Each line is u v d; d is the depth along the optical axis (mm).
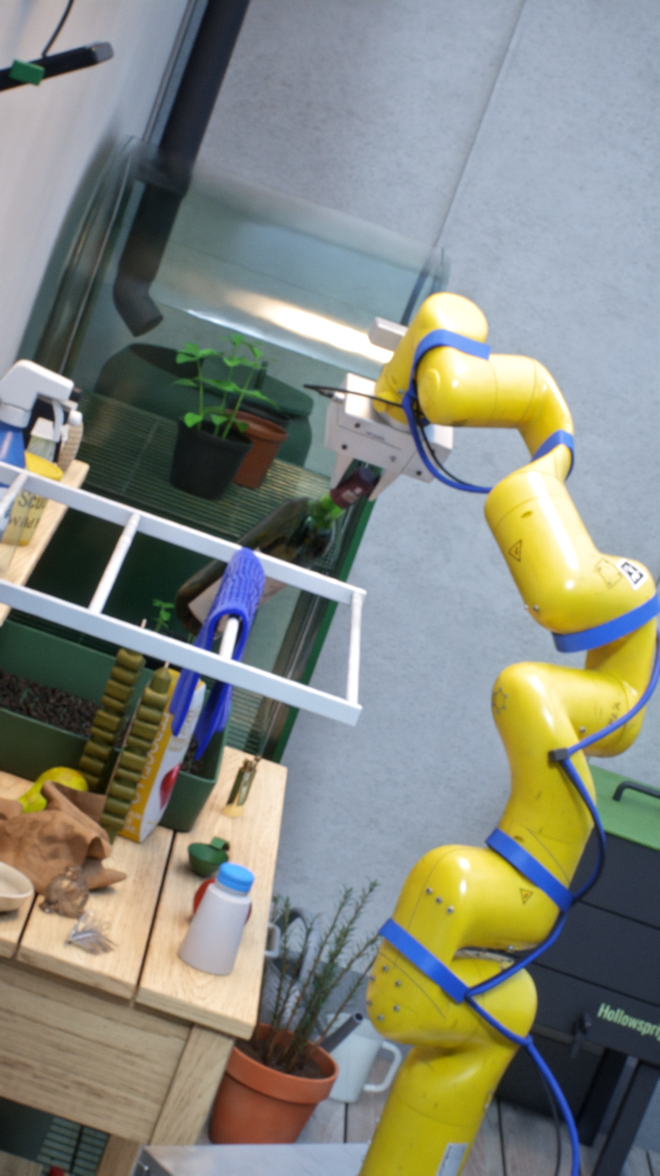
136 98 4425
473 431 5215
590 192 5115
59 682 3832
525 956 2820
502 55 5066
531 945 2835
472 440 5219
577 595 2806
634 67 5065
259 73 5083
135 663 3380
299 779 5368
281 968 5245
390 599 5288
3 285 3307
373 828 5386
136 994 2980
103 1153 3972
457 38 5061
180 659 2411
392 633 5302
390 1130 2877
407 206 5128
